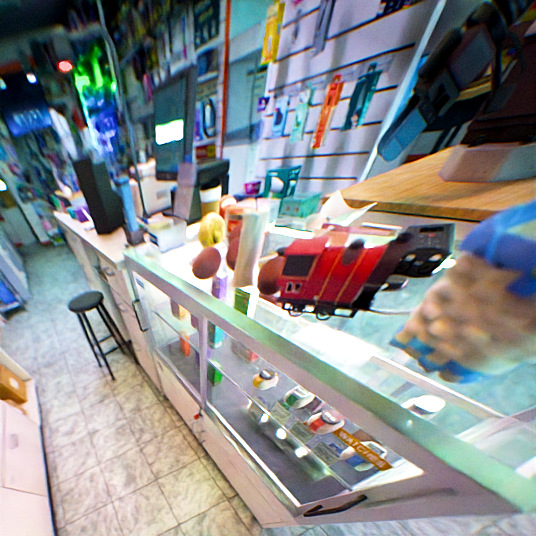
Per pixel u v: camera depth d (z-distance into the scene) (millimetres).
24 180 4335
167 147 782
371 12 975
